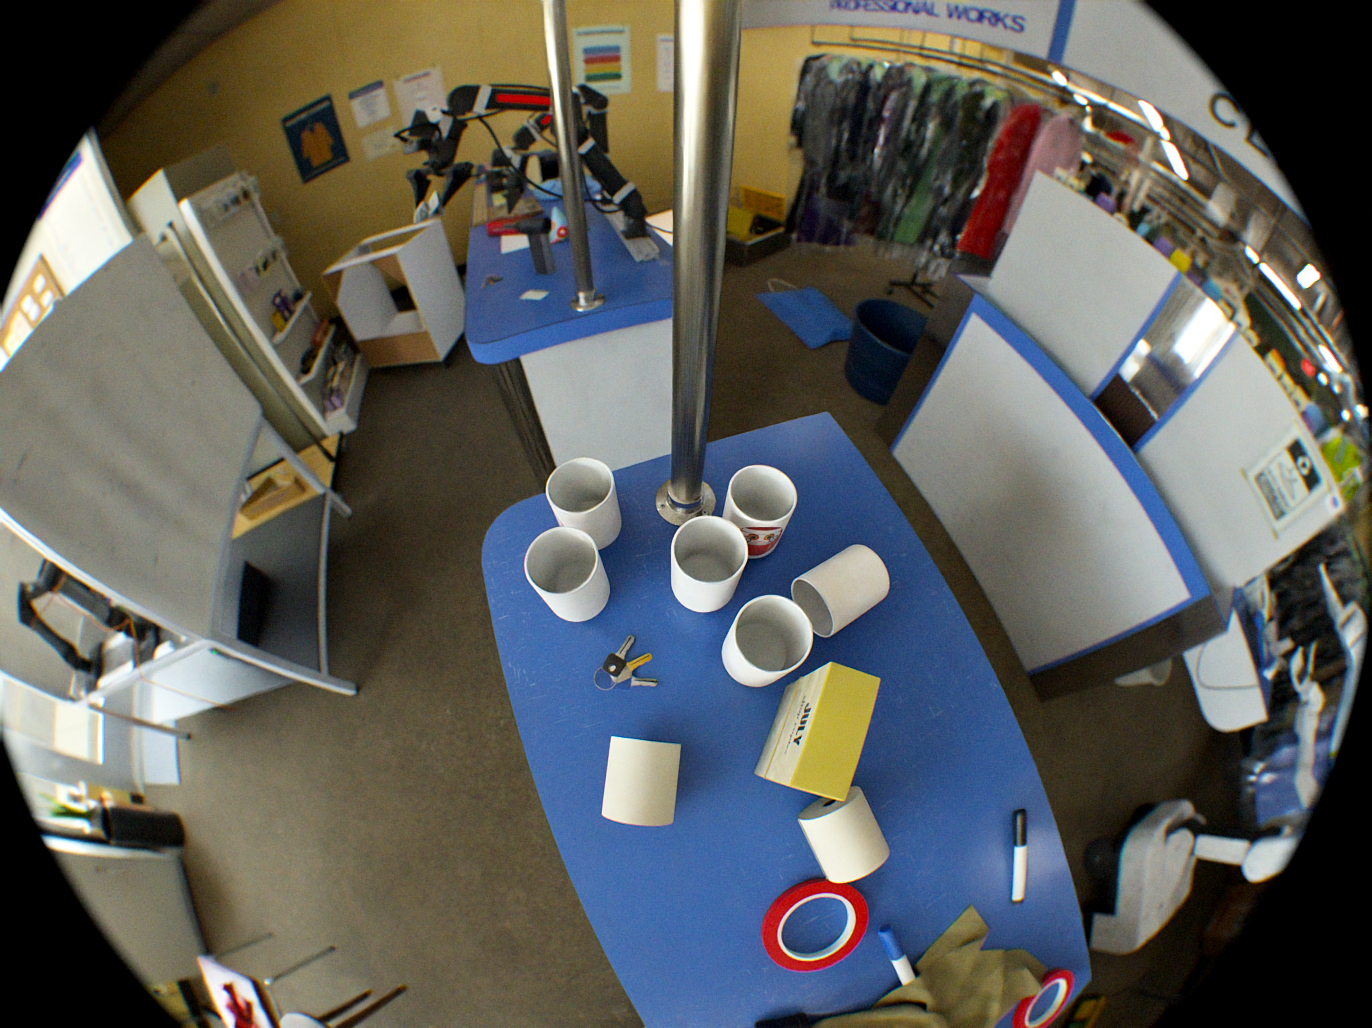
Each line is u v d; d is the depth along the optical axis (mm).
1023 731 1108
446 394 1995
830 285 2644
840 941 258
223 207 677
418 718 1177
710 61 125
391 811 989
